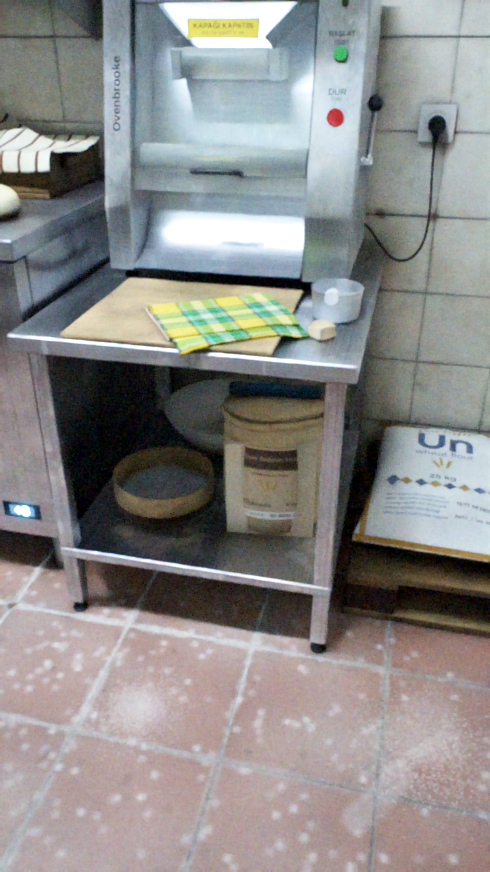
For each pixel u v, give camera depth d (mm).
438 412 2082
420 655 1599
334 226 1468
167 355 1283
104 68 1475
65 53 1833
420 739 1410
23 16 1813
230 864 1199
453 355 1988
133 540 1645
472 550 1584
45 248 1480
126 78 1471
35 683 1532
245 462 1571
